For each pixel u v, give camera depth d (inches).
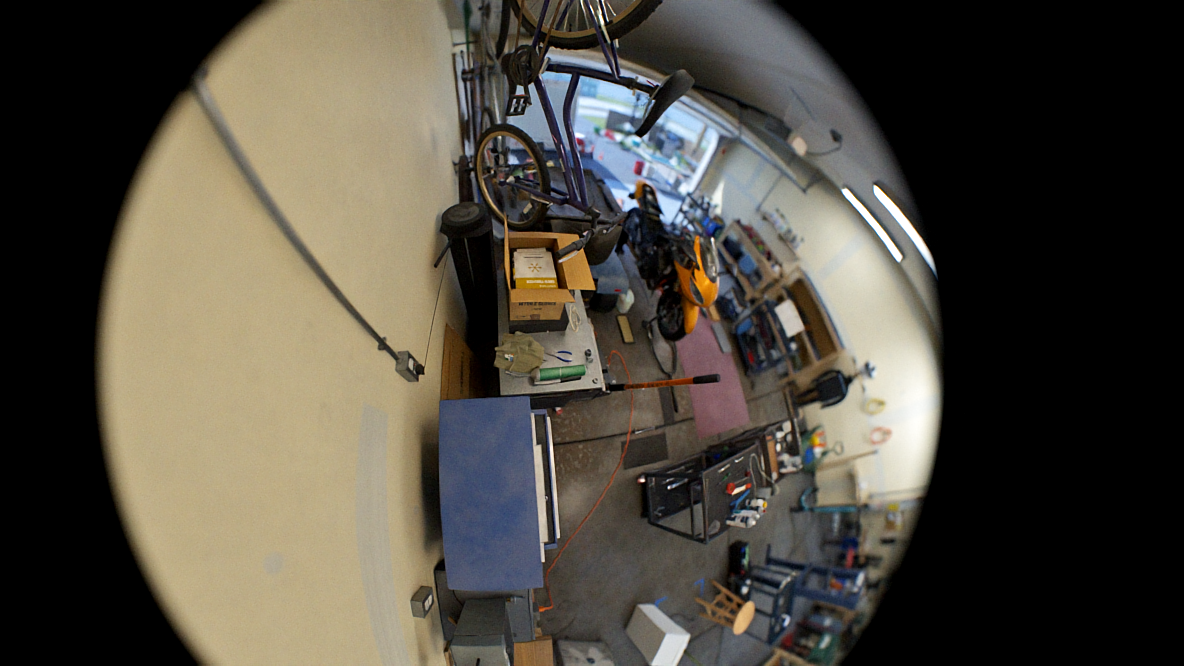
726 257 116.11
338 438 14.51
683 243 57.98
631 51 44.99
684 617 40.78
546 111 21.46
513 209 123.02
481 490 23.75
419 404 34.63
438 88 28.12
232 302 5.08
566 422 74.54
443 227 44.04
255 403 6.79
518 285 39.94
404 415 28.63
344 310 16.26
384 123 15.59
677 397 78.52
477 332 79.85
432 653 16.17
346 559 11.12
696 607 41.78
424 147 29.55
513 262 43.91
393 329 26.63
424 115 25.77
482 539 21.39
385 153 18.08
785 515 50.27
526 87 18.04
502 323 48.70
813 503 45.96
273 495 6.74
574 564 55.45
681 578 49.10
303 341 11.24
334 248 13.76
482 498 23.38
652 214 82.61
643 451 70.20
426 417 37.30
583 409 76.38
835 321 42.91
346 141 10.99
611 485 66.08
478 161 39.80
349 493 14.37
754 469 36.52
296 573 6.03
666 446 70.72
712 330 93.26
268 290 7.63
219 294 4.16
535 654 21.26
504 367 44.59
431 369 42.00
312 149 7.75
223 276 4.22
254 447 6.24
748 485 34.48
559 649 37.64
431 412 40.19
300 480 9.34
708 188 127.49
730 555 48.88
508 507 23.07
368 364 20.53
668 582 49.24
